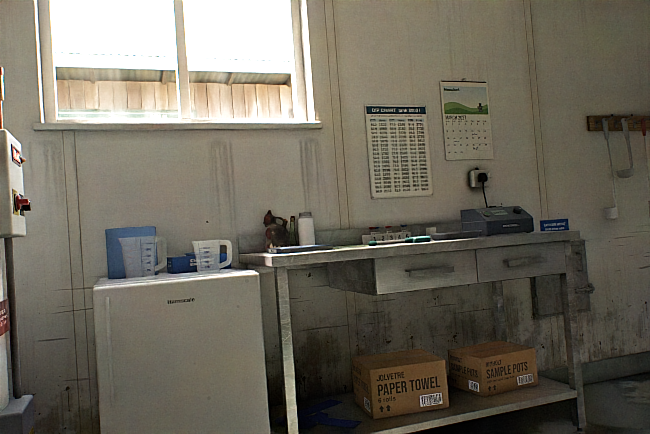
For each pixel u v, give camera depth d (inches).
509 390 98.34
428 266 87.30
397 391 90.08
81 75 245.87
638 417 102.77
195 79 264.14
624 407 108.57
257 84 269.71
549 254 95.24
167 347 72.69
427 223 112.58
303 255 79.52
